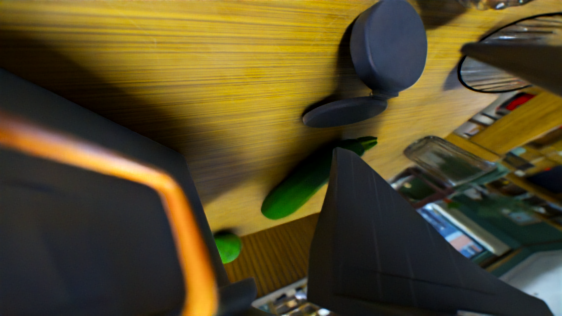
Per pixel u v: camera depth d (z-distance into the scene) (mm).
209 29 86
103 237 56
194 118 124
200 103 117
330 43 112
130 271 53
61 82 84
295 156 216
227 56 99
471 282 70
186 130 131
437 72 173
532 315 70
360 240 67
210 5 79
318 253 70
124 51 82
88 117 89
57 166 61
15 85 70
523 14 147
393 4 95
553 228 3985
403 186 3884
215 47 93
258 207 327
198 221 97
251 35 94
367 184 87
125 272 52
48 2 64
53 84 84
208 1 78
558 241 3969
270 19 91
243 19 87
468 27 139
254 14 87
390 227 75
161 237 72
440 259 72
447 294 65
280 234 2117
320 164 210
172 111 115
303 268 1861
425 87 187
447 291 66
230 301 61
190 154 153
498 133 482
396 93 116
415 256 70
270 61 109
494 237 4416
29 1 63
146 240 66
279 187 246
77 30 72
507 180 4378
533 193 3909
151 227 72
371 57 94
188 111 118
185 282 64
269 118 149
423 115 240
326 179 217
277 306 3074
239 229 410
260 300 1606
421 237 77
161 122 119
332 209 75
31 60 75
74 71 82
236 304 63
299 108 151
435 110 239
